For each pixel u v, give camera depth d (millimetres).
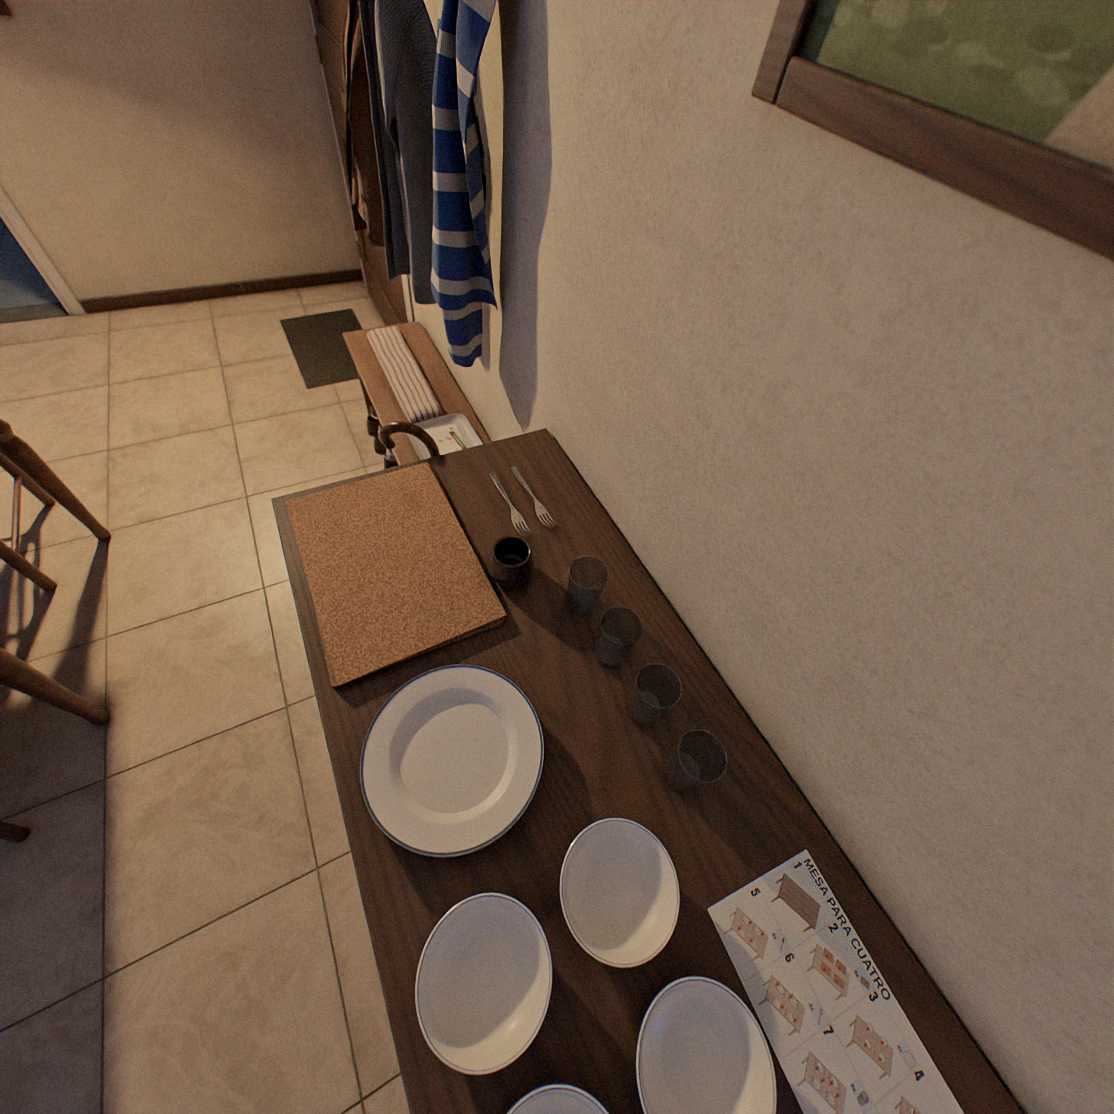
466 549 931
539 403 1207
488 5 768
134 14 1939
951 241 388
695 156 579
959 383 412
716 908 649
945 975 618
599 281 827
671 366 730
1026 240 350
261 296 2810
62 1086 1011
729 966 615
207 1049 1063
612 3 621
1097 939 448
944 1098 564
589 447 1042
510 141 948
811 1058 573
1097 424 346
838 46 407
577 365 981
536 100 831
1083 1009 478
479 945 597
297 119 2372
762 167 509
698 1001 582
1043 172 317
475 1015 560
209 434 2133
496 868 650
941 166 362
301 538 907
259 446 2122
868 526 526
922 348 429
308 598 854
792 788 750
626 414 877
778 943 634
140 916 1179
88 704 1350
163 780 1351
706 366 667
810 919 653
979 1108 563
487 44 916
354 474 2084
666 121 602
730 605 779
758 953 626
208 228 2519
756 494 656
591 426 1006
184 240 2510
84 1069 1028
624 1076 548
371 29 1026
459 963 585
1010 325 372
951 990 617
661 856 643
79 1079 1019
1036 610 413
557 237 903
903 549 499
